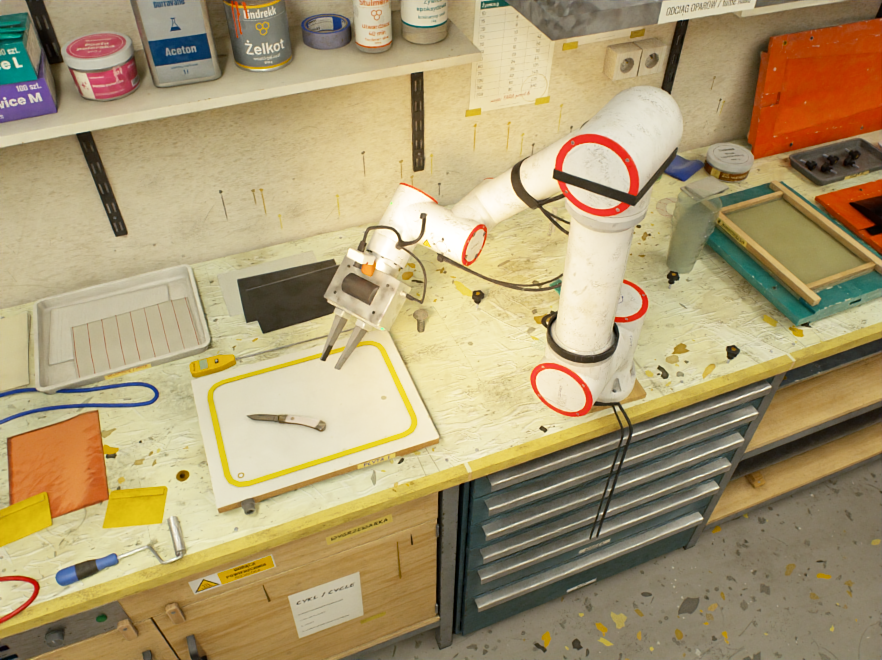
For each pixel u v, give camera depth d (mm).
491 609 1844
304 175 1676
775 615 2013
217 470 1259
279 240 1773
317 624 1571
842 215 1808
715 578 2090
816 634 1975
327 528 1254
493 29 1605
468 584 1682
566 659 1926
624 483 1581
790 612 2019
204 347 1493
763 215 1777
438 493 1420
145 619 1303
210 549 1197
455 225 1259
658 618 2006
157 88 1238
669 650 1944
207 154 1550
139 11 1141
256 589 1374
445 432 1371
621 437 1373
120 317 1567
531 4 946
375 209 1820
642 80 1863
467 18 1565
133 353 1498
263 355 1504
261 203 1683
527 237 1789
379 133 1676
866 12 1998
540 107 1799
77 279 1633
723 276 1694
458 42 1375
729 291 1657
